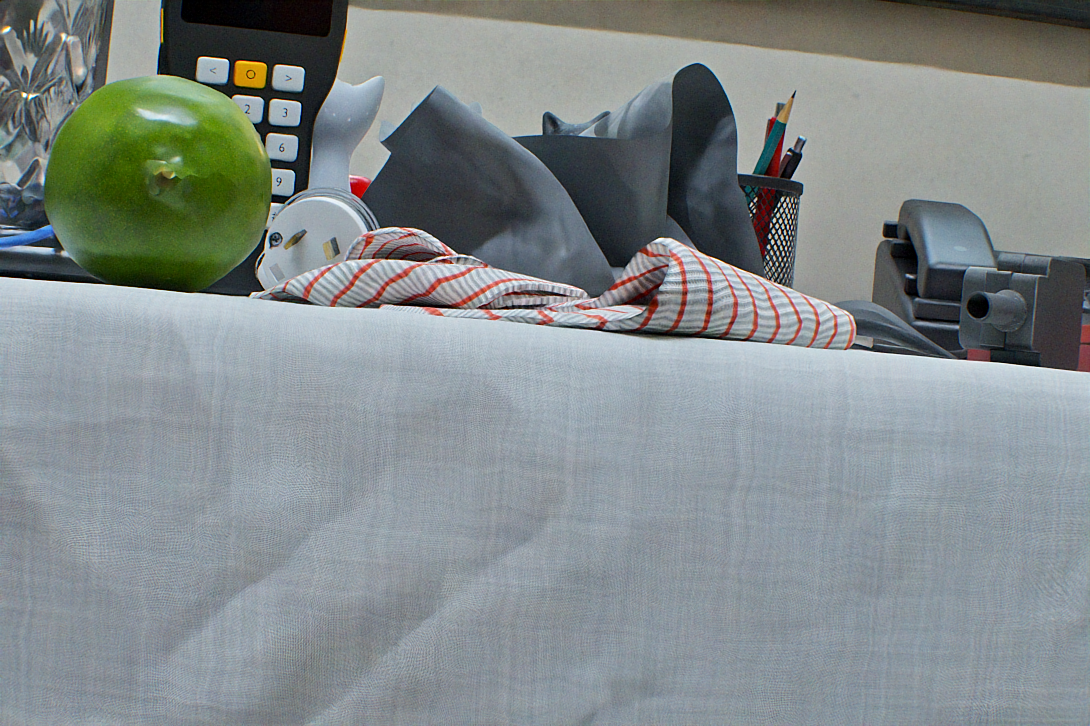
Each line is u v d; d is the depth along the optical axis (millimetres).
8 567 428
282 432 430
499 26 1204
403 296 508
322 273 507
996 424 444
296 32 722
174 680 431
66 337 429
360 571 431
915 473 441
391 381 432
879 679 442
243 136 476
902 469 441
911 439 441
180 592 430
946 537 442
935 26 1223
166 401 429
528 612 434
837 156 1222
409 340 435
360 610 432
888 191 1225
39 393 427
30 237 538
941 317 997
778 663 439
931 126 1226
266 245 653
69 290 436
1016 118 1230
